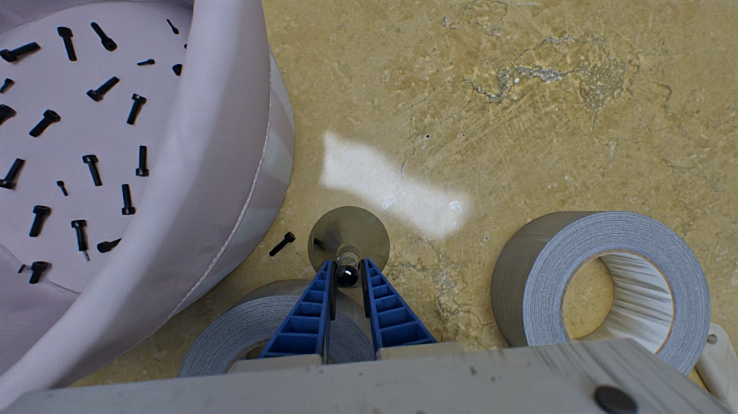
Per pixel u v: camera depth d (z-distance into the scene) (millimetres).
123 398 59
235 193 118
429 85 238
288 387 59
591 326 242
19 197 217
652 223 199
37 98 219
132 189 222
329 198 232
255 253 228
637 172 247
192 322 225
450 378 60
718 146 251
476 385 58
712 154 251
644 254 198
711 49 253
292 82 232
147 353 222
